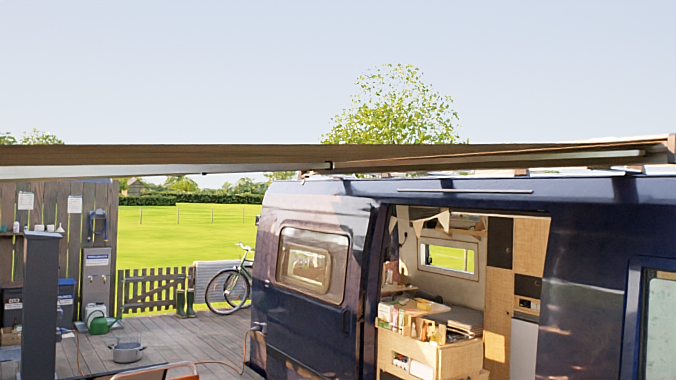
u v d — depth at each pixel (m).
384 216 3.919
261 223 5.451
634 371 2.247
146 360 5.463
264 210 5.469
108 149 1.090
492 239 4.450
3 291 6.088
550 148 2.590
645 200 2.327
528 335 4.083
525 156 2.144
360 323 3.857
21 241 6.566
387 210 3.927
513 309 4.245
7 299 6.102
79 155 1.269
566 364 2.482
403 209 6.153
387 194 3.857
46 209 6.727
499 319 4.358
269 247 5.215
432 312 3.732
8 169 0.915
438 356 3.398
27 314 4.621
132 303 7.289
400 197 3.719
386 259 6.406
